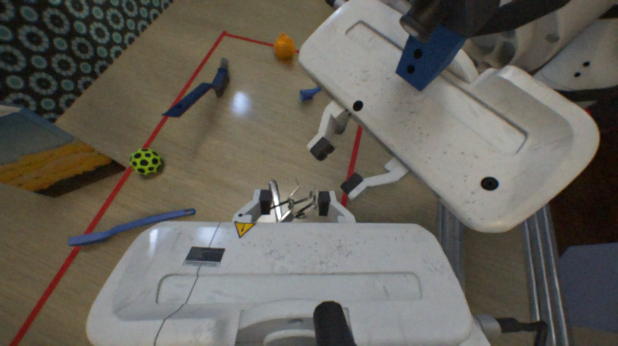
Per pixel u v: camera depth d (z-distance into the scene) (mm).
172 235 131
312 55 176
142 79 635
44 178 425
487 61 147
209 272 114
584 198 1367
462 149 124
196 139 560
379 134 146
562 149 101
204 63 674
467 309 108
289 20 787
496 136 119
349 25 164
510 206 110
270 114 605
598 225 1296
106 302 93
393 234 144
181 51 692
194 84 637
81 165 443
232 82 647
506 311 432
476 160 120
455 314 105
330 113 171
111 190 493
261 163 541
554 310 400
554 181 102
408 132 137
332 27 170
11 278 410
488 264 468
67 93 568
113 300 94
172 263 117
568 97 371
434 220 503
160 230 133
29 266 421
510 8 108
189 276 114
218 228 138
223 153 547
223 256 123
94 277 419
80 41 563
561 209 1327
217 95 613
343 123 184
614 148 1551
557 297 413
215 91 600
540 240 455
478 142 121
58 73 538
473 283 450
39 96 515
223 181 516
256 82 652
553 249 448
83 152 421
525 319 427
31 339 374
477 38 149
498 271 463
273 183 520
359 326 98
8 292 401
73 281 414
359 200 514
